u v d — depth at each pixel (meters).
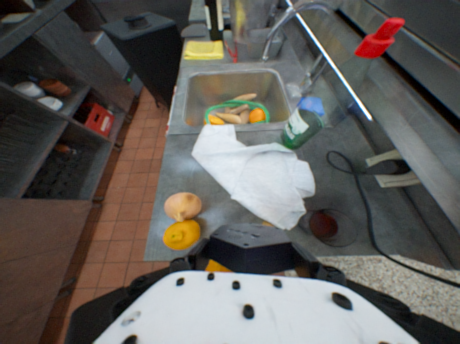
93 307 0.059
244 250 0.098
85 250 1.011
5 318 0.618
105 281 0.924
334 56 0.270
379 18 0.200
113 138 1.288
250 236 0.125
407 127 0.167
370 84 0.206
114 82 1.314
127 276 0.931
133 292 0.070
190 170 0.343
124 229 1.065
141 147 1.411
